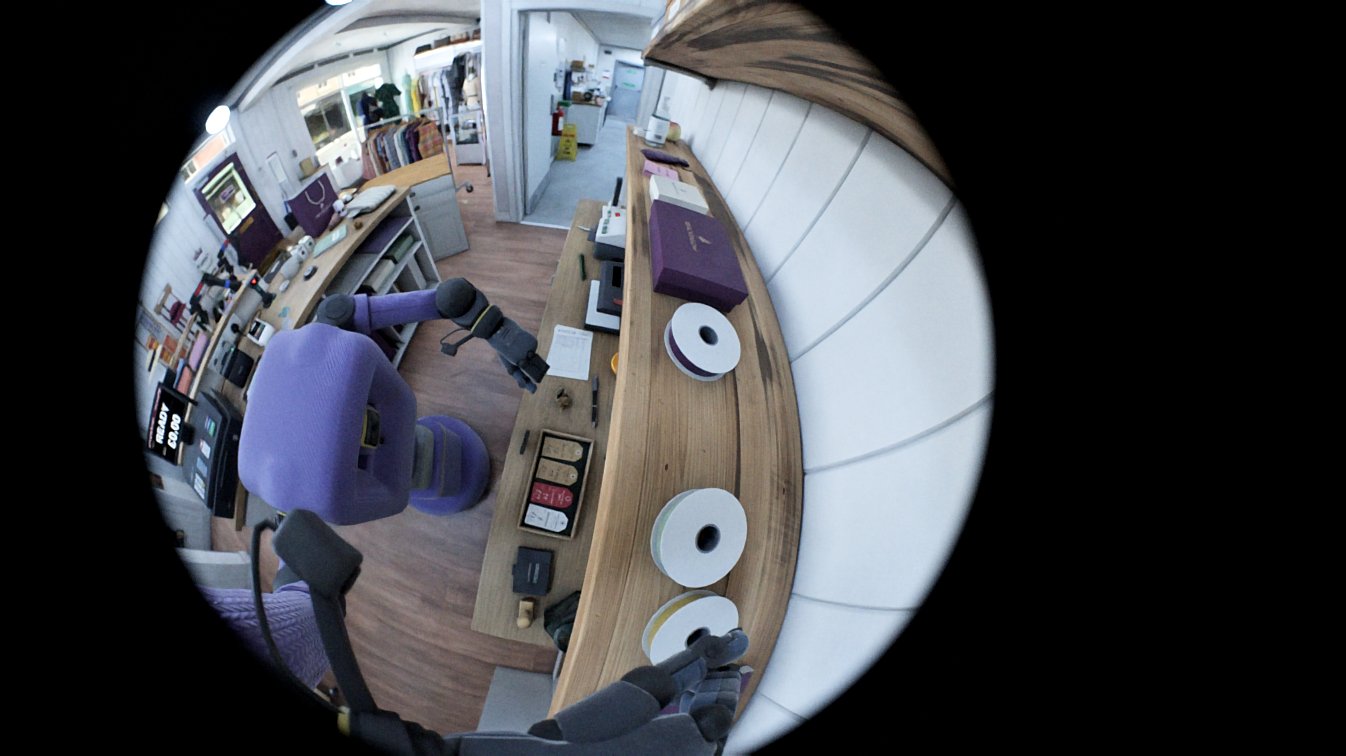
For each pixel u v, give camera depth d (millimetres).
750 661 89
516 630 365
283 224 2059
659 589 141
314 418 317
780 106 181
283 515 225
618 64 4165
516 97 1237
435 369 1593
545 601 408
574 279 807
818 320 201
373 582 915
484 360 1647
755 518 165
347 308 457
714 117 426
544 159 2331
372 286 1161
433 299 613
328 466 300
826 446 164
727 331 229
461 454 1201
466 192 2659
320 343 373
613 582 145
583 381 651
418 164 1560
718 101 382
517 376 435
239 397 477
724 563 133
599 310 639
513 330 427
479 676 704
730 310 262
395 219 1235
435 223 1739
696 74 368
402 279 1525
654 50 249
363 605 810
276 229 1957
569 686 95
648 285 273
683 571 133
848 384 150
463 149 2856
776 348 251
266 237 1819
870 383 122
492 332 427
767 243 301
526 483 531
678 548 141
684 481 182
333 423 333
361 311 479
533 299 1897
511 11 549
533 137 1770
